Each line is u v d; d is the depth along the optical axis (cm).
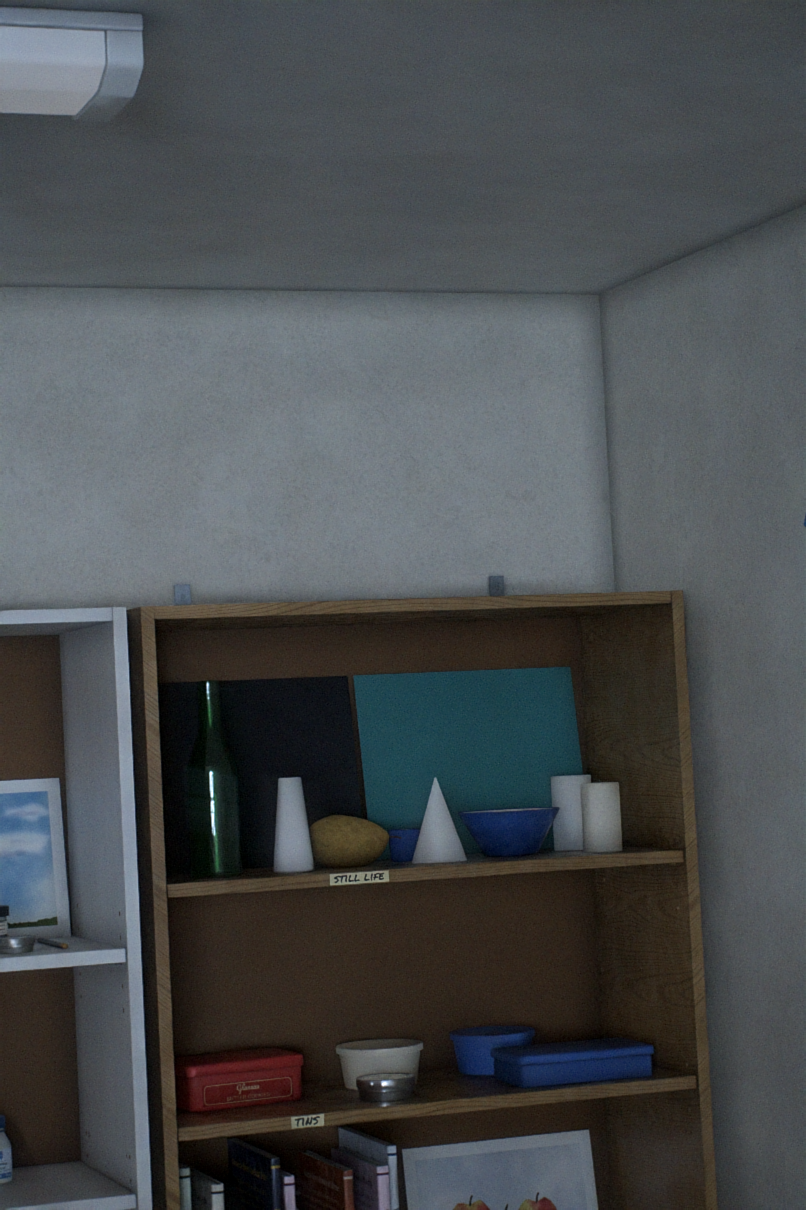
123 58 241.1
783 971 358.9
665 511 389.5
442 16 247.5
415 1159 388.6
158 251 356.5
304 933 385.5
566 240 363.2
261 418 389.4
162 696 380.0
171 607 347.7
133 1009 342.2
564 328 407.4
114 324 382.6
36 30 239.0
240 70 263.5
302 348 392.4
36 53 238.8
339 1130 377.3
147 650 346.0
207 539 385.3
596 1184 398.7
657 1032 381.6
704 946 381.5
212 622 362.7
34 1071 370.5
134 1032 342.1
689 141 305.6
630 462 400.5
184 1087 358.6
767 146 310.4
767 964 363.2
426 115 286.4
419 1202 387.4
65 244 348.5
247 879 349.0
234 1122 346.3
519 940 397.0
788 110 292.7
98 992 358.9
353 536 393.2
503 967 395.9
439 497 398.4
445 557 398.1
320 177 315.0
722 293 370.1
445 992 392.4
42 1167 367.4
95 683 355.4
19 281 373.9
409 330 398.5
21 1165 369.0
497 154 307.3
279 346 391.1
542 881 398.9
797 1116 356.4
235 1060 360.3
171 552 383.3
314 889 386.4
